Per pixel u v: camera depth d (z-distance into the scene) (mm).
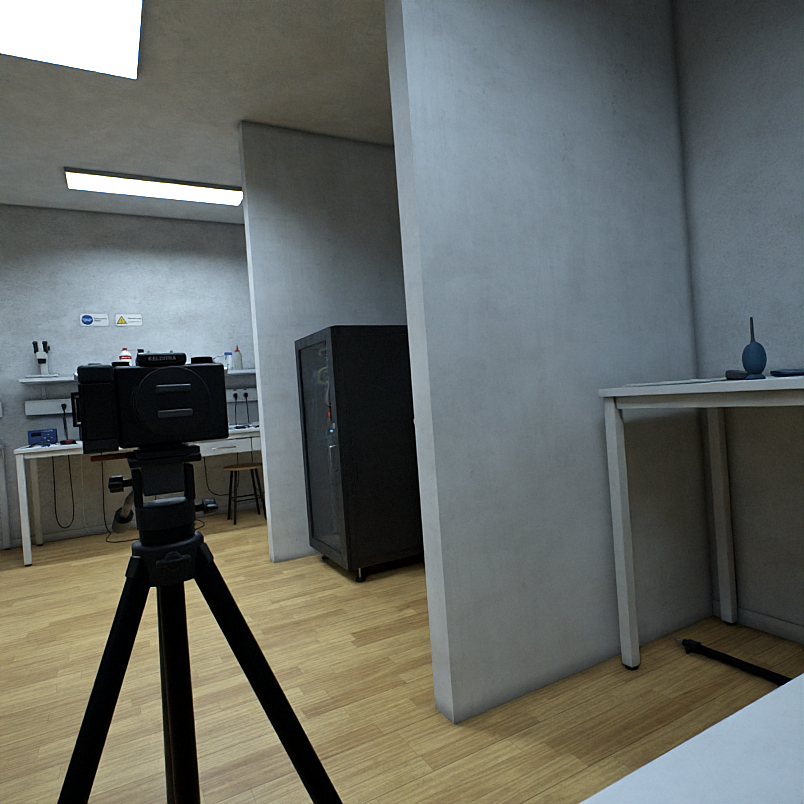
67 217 4312
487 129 1626
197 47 2505
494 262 1625
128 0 2146
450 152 1560
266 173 3228
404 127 1531
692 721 1449
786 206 1770
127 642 495
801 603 1811
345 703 1656
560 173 1763
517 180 1676
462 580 1539
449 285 1546
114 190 3934
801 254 1742
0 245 4101
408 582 2689
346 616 2322
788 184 1761
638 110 1954
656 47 2011
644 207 1955
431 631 1590
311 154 3365
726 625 1985
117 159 3538
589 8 1848
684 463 2021
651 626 1910
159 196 4102
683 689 1600
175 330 4667
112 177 3727
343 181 3462
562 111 1775
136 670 1970
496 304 1624
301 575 2920
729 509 1983
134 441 526
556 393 1728
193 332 4735
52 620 2526
